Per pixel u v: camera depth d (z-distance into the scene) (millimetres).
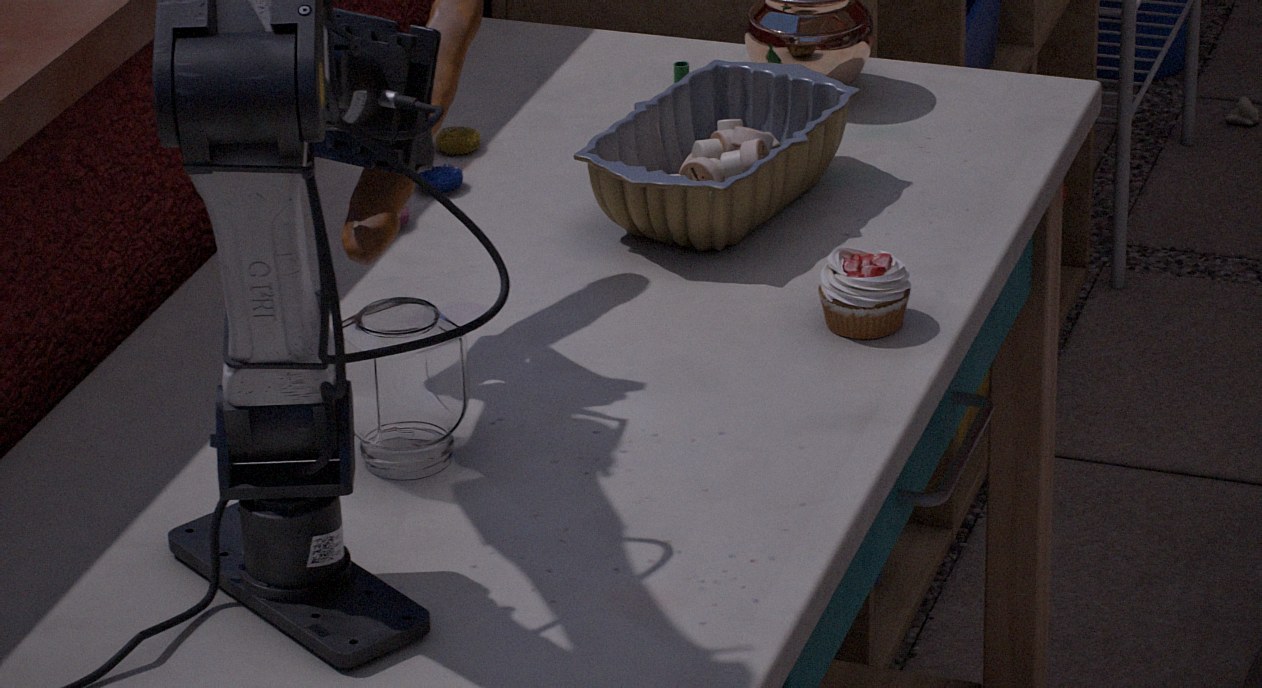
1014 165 2644
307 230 2572
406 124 2268
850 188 2613
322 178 2658
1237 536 3615
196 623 2065
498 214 2588
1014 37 3597
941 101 2762
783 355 2364
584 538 2144
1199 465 3756
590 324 2415
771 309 2429
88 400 2332
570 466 2229
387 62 2253
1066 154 2682
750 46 2747
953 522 3507
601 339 2394
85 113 2362
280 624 2047
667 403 2304
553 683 1993
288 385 1999
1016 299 2756
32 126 2266
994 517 2930
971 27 3378
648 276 2483
